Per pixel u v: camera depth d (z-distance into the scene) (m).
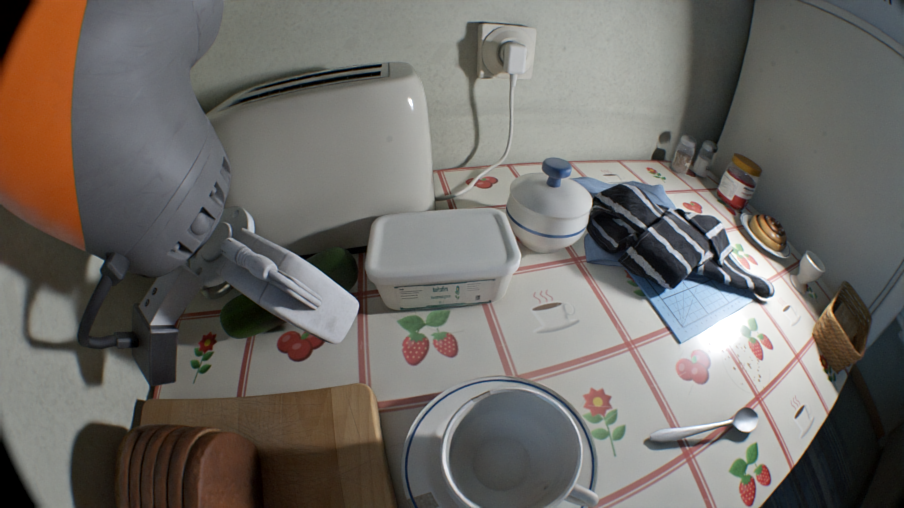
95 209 0.058
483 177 0.473
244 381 0.212
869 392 0.501
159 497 0.064
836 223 0.279
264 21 0.277
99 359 0.122
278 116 0.213
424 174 0.303
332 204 0.281
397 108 0.243
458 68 0.402
